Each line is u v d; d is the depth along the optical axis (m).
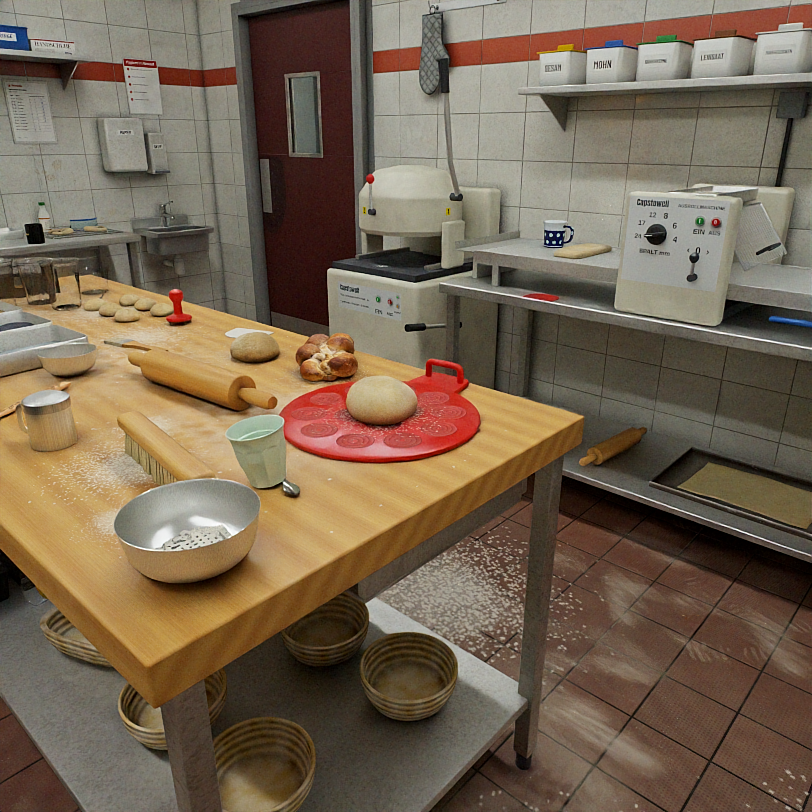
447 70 2.621
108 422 1.265
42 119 3.787
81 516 0.952
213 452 1.146
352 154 3.690
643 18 2.533
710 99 2.456
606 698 1.815
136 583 0.809
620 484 2.473
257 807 1.270
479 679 1.582
